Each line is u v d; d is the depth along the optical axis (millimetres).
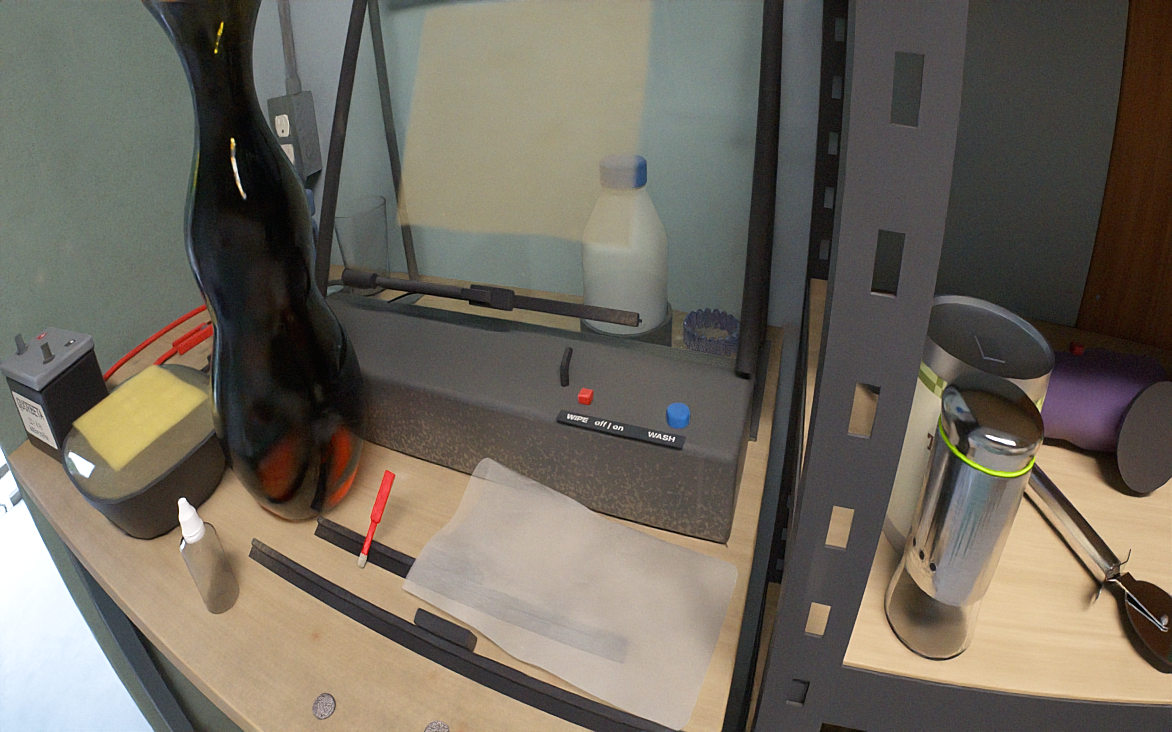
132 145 683
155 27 680
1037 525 315
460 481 494
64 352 499
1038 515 321
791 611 261
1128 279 477
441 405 476
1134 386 318
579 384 466
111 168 655
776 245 647
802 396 455
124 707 1141
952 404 227
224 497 480
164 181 749
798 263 645
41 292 570
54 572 1471
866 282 190
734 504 416
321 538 441
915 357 193
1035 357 262
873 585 302
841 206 188
